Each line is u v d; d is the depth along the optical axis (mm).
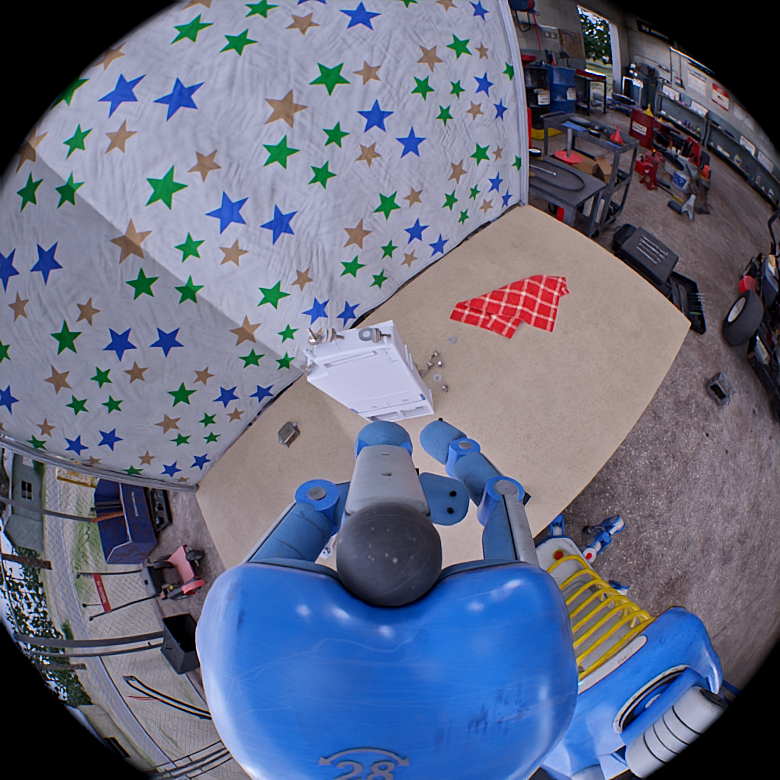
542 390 625
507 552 79
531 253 753
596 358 604
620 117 2029
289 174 401
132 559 1531
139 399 496
